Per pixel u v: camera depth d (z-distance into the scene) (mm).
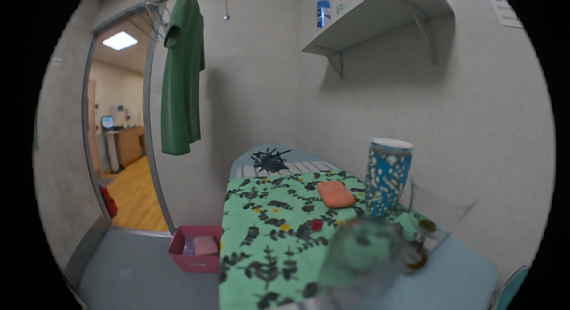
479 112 159
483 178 157
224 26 845
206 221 1167
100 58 1068
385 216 256
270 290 134
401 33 301
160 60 754
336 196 295
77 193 406
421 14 194
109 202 945
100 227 639
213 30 829
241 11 843
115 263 503
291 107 1164
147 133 846
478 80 143
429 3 145
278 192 364
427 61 257
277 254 189
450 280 94
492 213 122
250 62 987
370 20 306
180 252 880
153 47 688
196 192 1088
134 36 1226
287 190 376
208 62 893
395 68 360
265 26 936
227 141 1080
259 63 1008
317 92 848
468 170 195
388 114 417
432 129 284
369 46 435
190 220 1118
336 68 602
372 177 250
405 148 210
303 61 998
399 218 253
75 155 427
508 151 97
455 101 213
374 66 437
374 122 478
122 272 479
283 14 941
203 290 689
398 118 383
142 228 1046
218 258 810
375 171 243
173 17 293
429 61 251
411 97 330
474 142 180
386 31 341
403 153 214
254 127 1117
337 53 611
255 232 230
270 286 139
